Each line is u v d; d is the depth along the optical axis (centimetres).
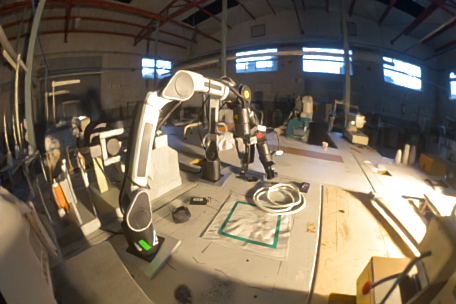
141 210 28.0
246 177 79.4
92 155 23.7
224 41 303.9
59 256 10.9
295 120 171.9
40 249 6.3
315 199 57.9
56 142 54.9
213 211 53.5
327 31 506.0
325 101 538.0
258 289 26.1
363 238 33.2
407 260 12.4
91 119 501.2
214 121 67.2
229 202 58.7
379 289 11.3
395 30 313.2
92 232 33.3
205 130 212.0
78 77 408.8
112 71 555.0
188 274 29.3
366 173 77.9
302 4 498.6
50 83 291.6
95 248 19.8
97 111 523.7
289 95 651.2
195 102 459.1
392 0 190.8
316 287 24.0
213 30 755.5
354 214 44.8
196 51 890.6
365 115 502.5
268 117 728.7
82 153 73.8
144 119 28.2
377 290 11.4
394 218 32.9
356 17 409.8
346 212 46.9
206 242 39.7
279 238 40.5
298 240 39.0
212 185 69.0
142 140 28.5
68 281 10.2
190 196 61.9
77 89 416.9
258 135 68.0
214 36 802.6
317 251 35.5
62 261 11.4
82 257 16.4
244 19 665.8
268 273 30.0
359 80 486.6
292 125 175.0
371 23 377.5
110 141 27.3
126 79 632.3
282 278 28.2
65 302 6.5
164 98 30.4
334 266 27.9
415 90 325.8
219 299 23.9
